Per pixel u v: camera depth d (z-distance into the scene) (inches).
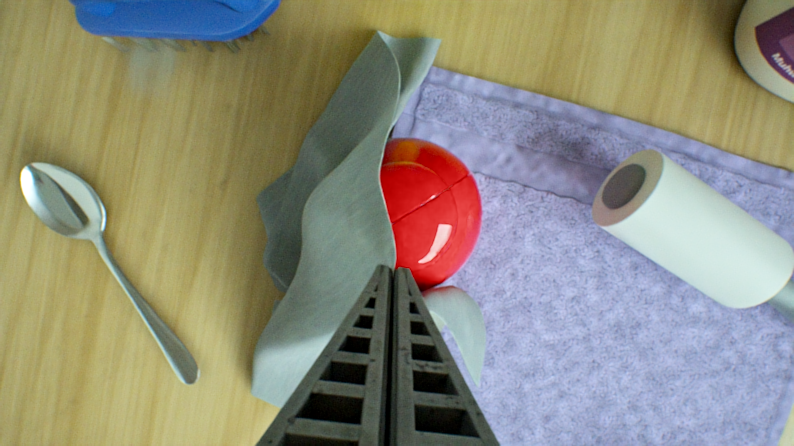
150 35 9.97
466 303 8.32
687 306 11.33
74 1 9.06
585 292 11.35
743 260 9.07
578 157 11.17
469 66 11.26
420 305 4.72
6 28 11.39
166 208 11.57
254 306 11.67
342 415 3.22
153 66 11.38
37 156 11.55
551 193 11.23
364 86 10.46
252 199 11.52
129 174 11.54
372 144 7.42
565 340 11.42
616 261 11.30
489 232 11.31
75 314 11.76
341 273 7.70
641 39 11.15
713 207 8.92
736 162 11.12
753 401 11.43
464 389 3.39
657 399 11.47
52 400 11.90
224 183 11.51
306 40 11.29
